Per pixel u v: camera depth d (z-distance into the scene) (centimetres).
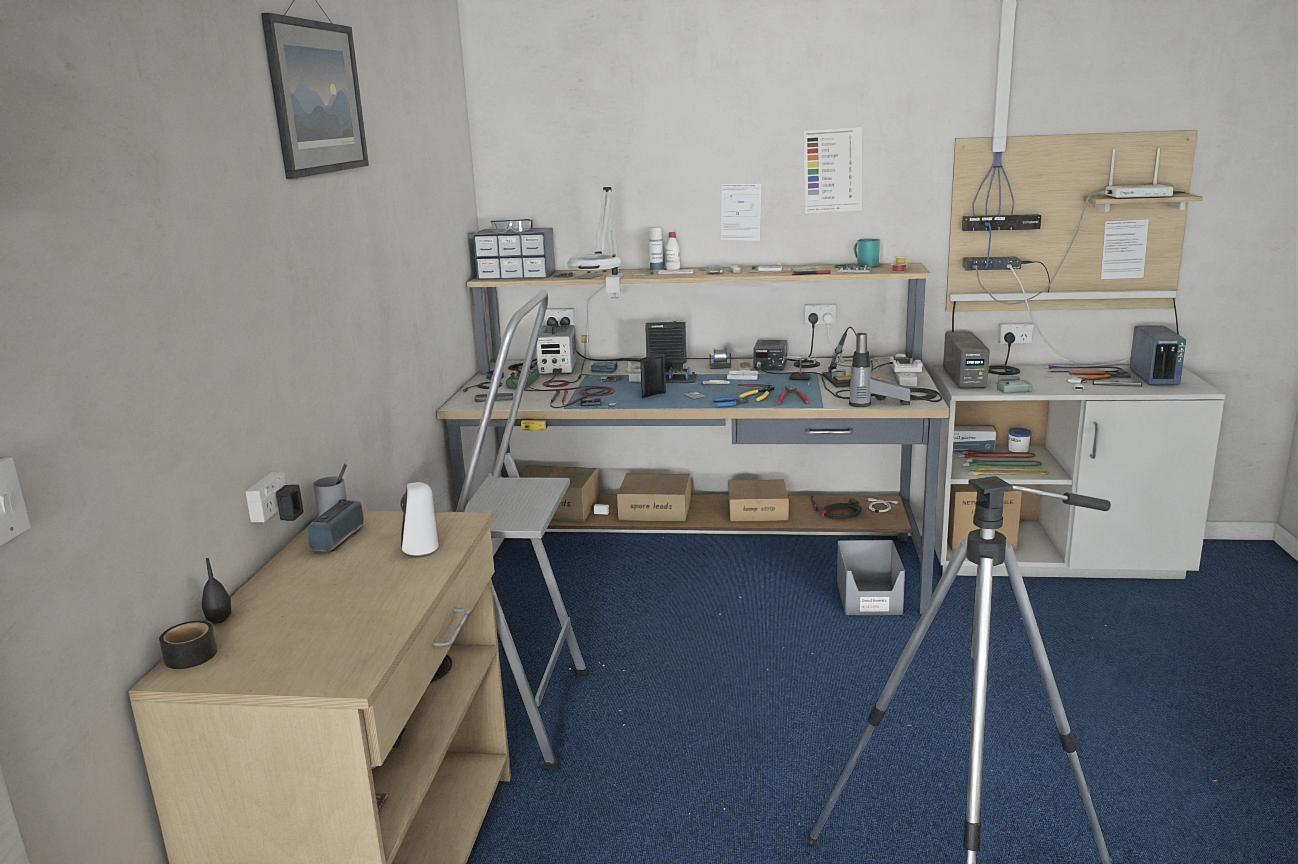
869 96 349.5
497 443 406.4
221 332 201.9
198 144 193.9
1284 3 326.0
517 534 251.0
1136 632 322.2
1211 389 333.1
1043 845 233.0
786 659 314.9
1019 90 343.4
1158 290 357.0
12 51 146.3
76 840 159.5
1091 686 294.1
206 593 189.3
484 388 354.6
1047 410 375.6
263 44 218.9
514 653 257.0
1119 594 346.7
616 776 263.1
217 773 173.7
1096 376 349.0
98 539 164.9
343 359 259.7
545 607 354.0
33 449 150.3
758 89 353.0
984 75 343.2
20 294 147.8
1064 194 351.4
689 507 384.4
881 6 339.9
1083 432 336.8
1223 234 350.8
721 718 286.1
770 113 355.1
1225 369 365.6
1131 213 350.9
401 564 213.9
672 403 327.5
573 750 274.5
